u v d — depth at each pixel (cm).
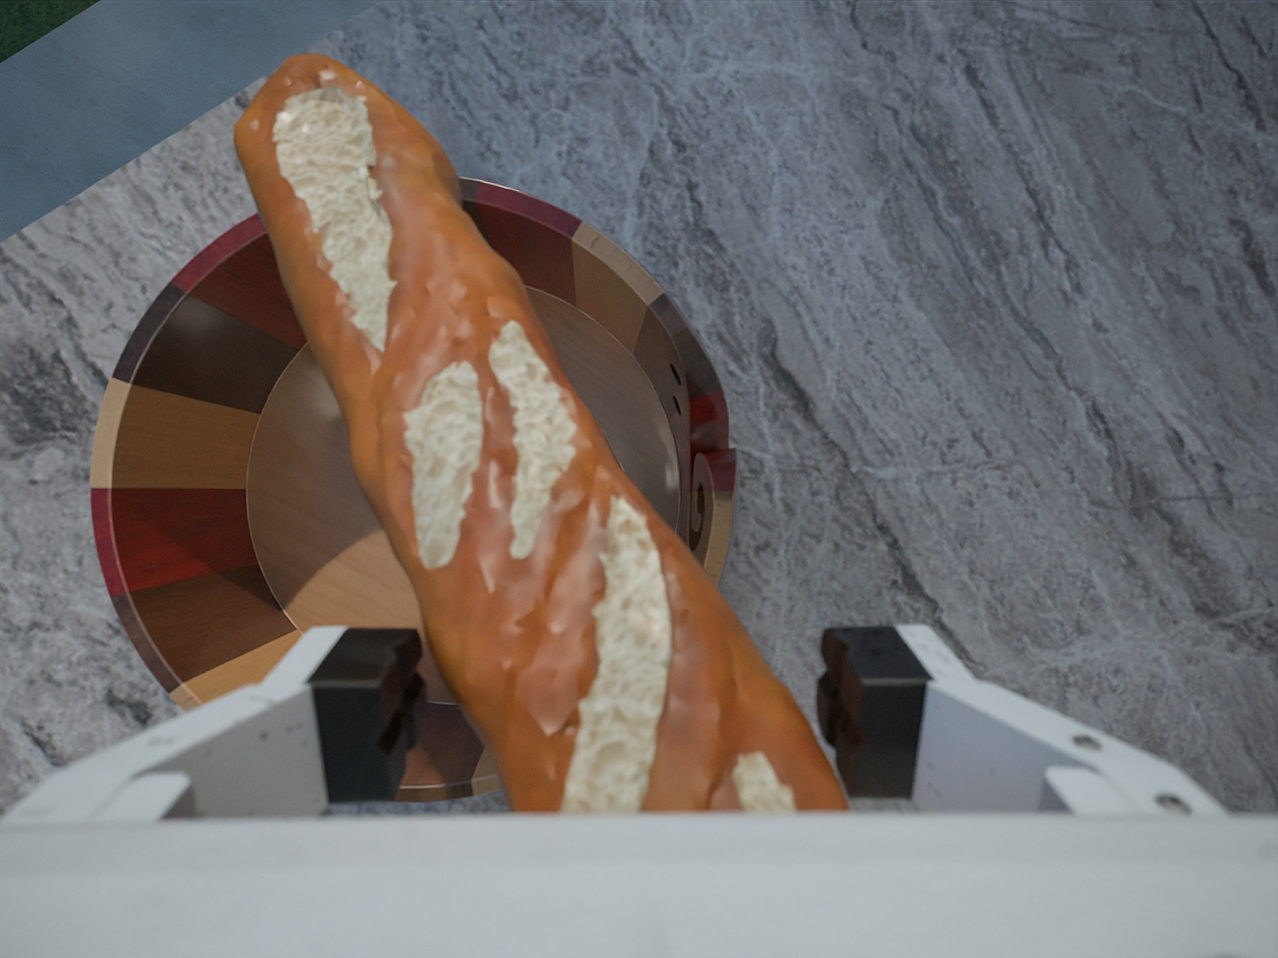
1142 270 28.2
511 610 9.1
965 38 28.0
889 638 9.7
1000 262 27.9
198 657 19.0
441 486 10.0
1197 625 28.1
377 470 10.5
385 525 10.5
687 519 23.1
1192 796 6.6
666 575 9.4
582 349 25.1
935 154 27.8
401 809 26.5
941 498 27.6
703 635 9.1
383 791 9.0
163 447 19.8
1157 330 28.2
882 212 27.7
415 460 10.2
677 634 9.0
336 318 11.4
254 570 24.0
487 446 10.2
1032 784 7.6
